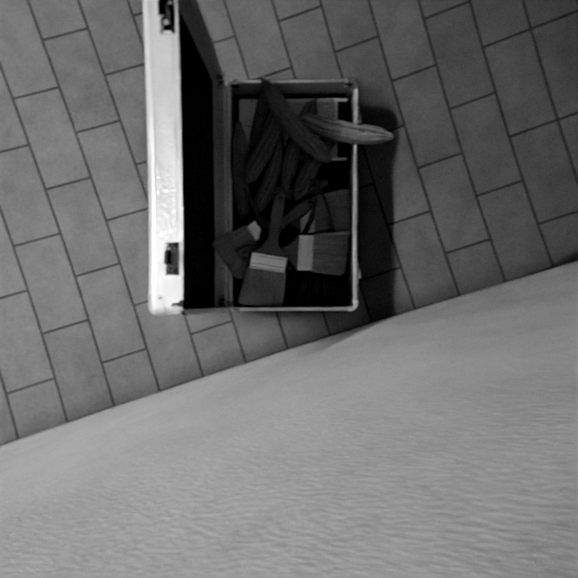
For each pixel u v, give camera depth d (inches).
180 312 20.24
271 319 34.31
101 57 35.15
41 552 10.35
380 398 13.14
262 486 9.52
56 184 34.79
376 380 15.45
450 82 34.96
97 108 35.01
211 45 27.25
